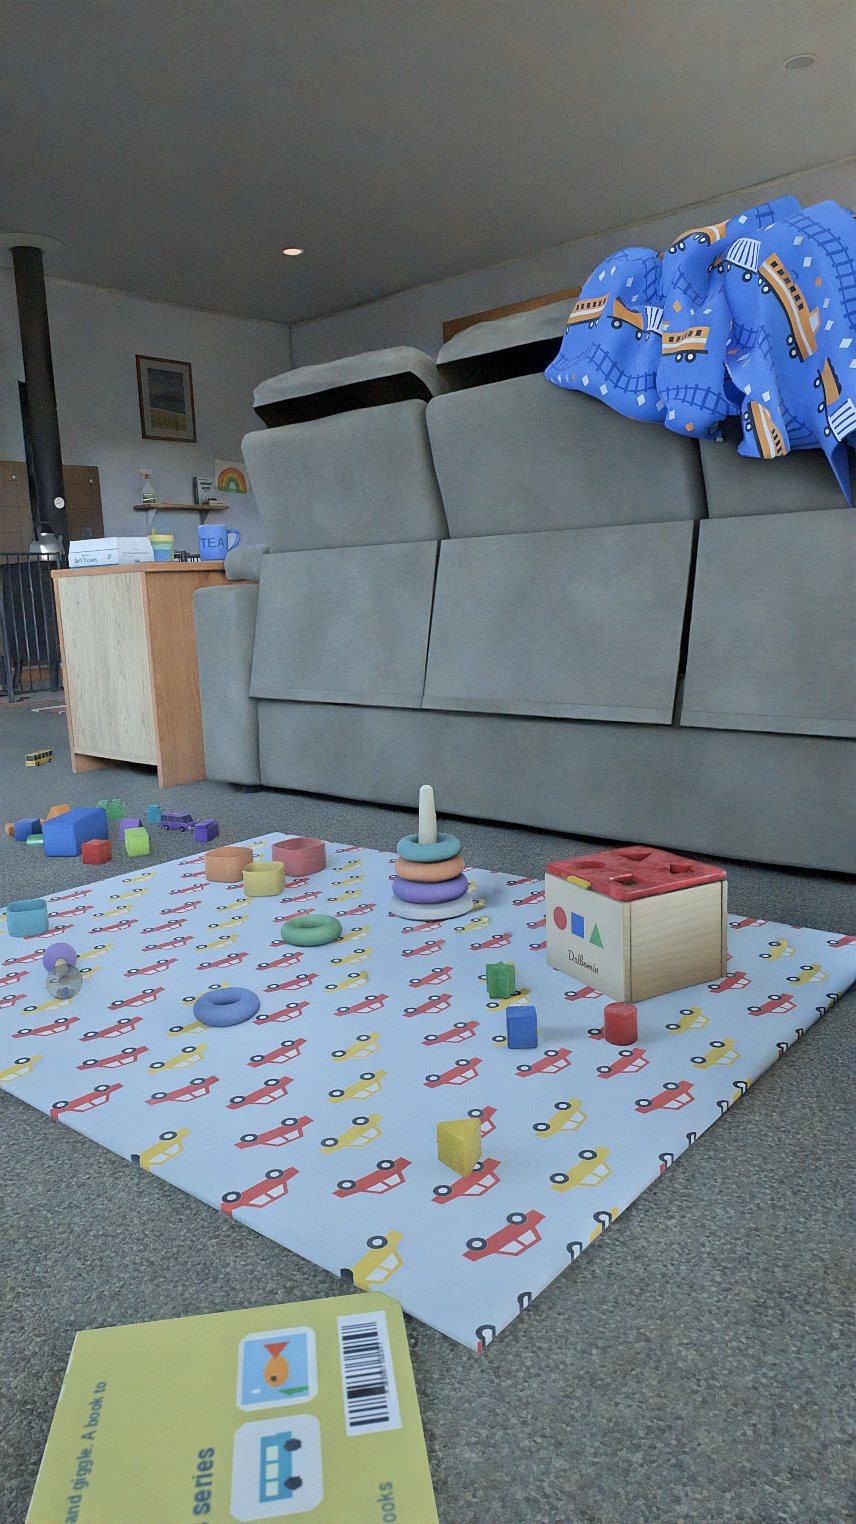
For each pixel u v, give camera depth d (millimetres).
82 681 2867
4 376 5959
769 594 1595
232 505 7235
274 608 2386
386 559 2151
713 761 1678
